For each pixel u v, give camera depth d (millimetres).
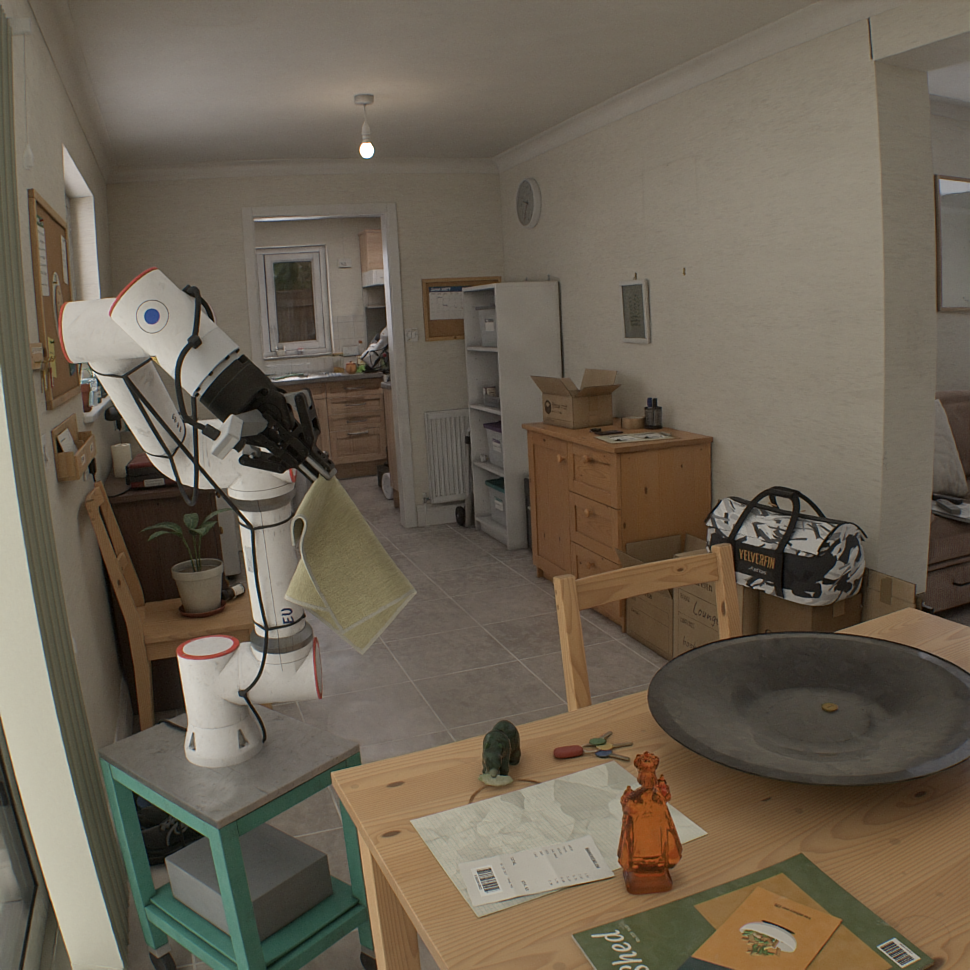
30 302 1898
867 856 873
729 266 3334
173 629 2560
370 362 6208
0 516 1388
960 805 943
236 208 4895
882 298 2592
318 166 5010
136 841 1578
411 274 5346
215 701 1479
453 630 3718
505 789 1085
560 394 4042
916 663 1220
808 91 2749
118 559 2657
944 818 922
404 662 3387
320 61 3036
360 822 1020
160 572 2912
